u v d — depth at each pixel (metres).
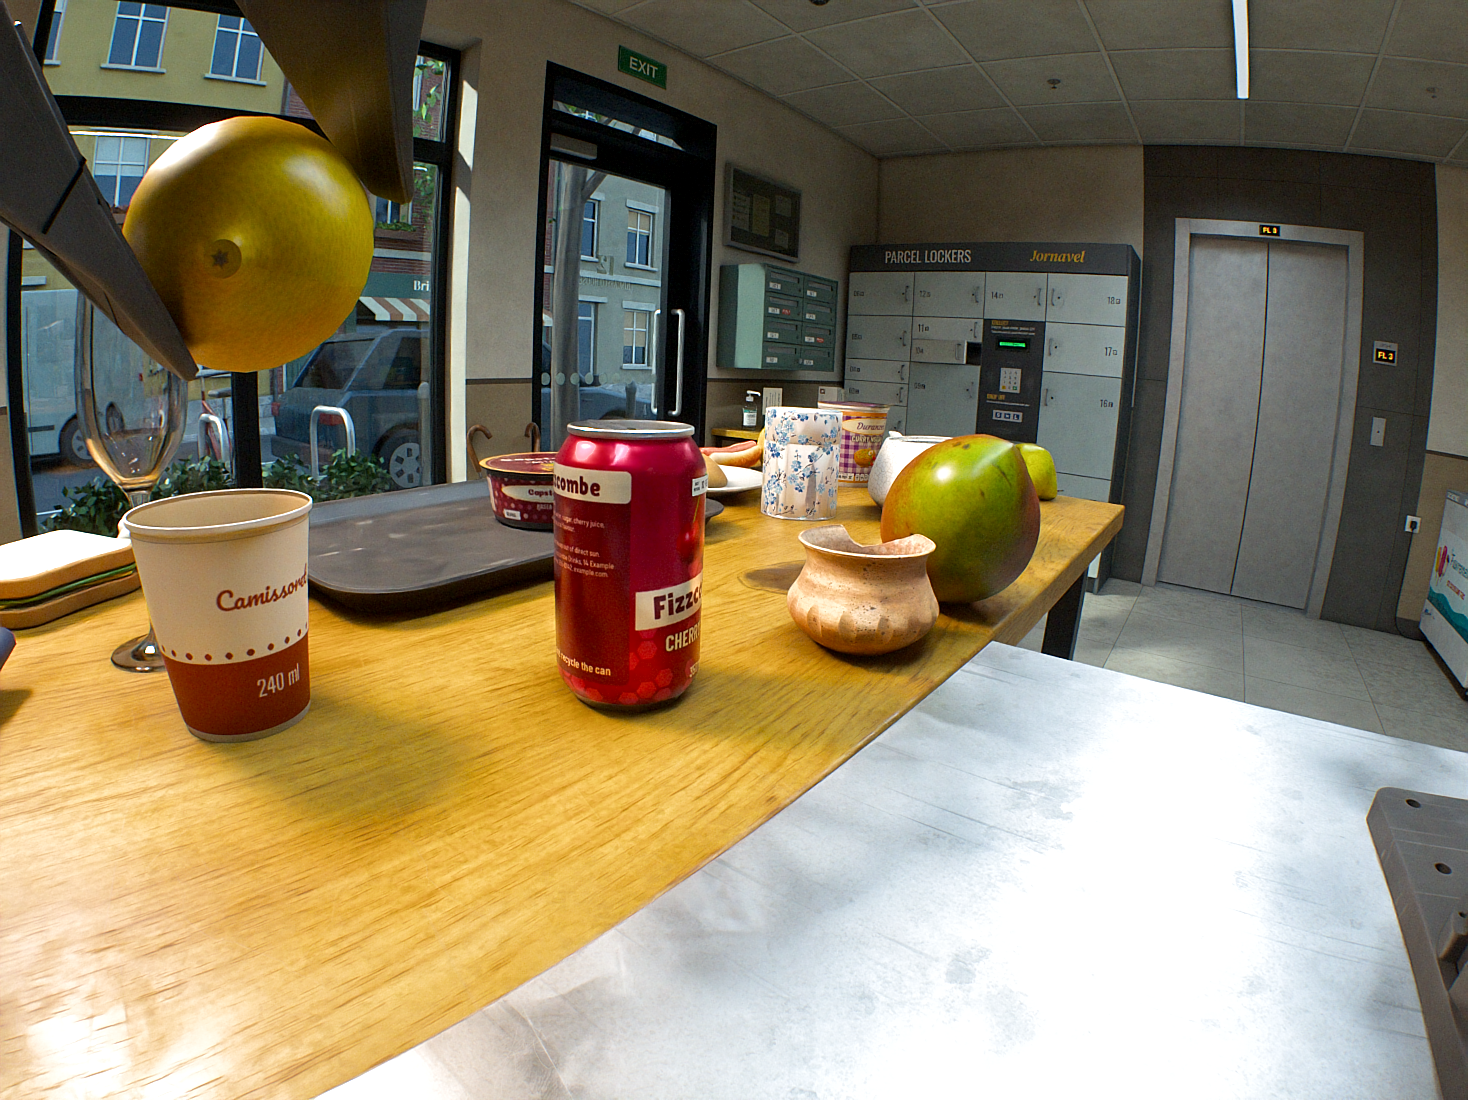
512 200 2.454
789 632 0.407
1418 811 0.152
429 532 0.584
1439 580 2.518
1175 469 3.715
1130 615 3.262
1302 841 0.165
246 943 0.148
